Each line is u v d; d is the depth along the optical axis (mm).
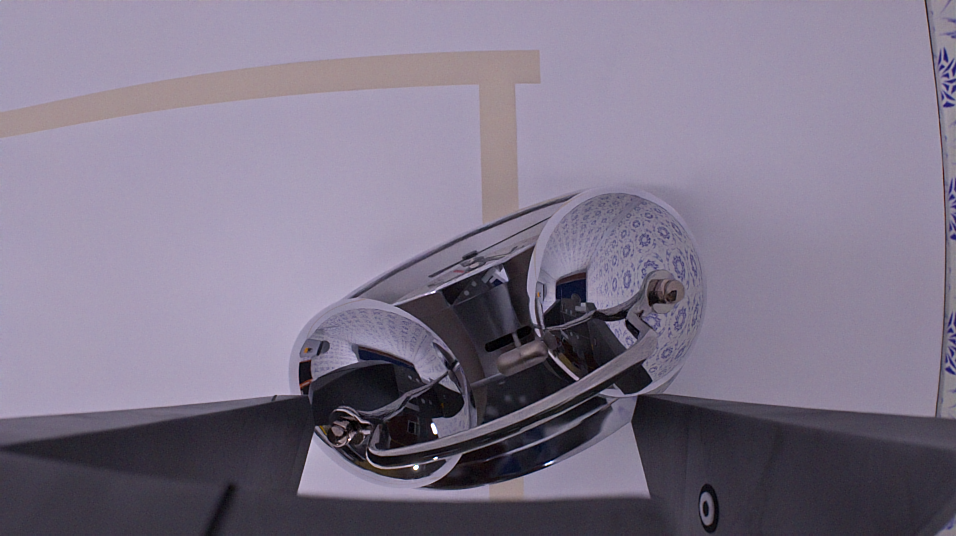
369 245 257
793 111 248
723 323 253
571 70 251
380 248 257
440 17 252
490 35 252
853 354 251
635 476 257
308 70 255
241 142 257
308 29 254
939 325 249
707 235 252
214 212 259
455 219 255
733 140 250
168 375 263
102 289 263
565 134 252
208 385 262
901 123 246
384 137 255
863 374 251
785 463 60
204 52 256
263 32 255
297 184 257
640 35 249
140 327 262
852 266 250
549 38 251
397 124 255
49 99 260
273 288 259
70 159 261
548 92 252
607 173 252
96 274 262
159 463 62
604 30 250
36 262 264
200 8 256
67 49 259
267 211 258
